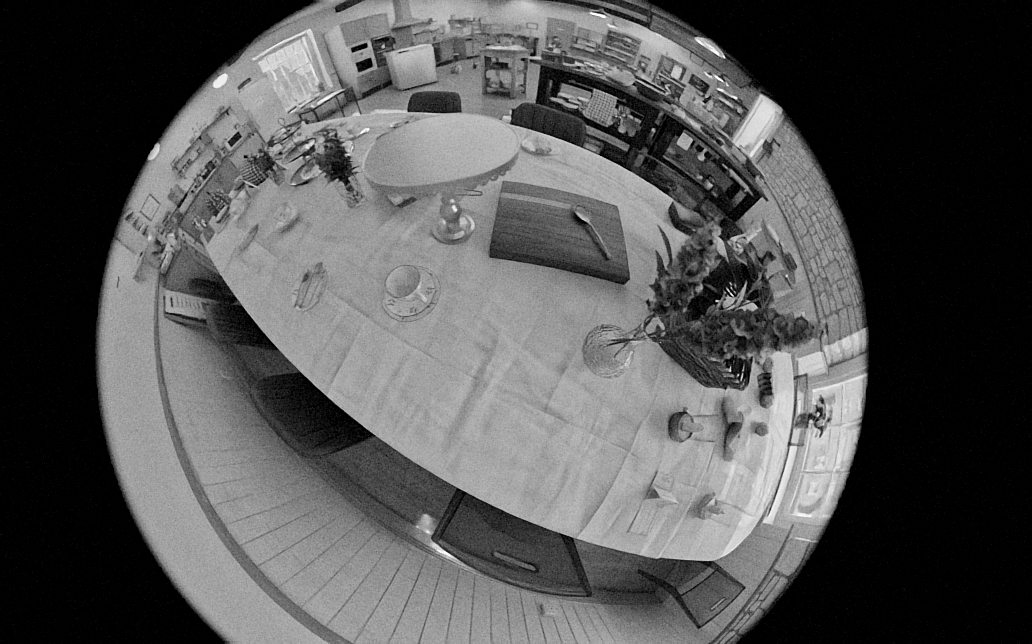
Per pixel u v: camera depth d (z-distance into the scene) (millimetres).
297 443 489
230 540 259
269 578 271
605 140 1865
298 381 746
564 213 606
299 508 697
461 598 682
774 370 519
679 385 532
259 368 1333
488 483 495
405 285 574
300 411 627
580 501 479
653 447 499
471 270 610
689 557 389
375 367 558
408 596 577
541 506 479
